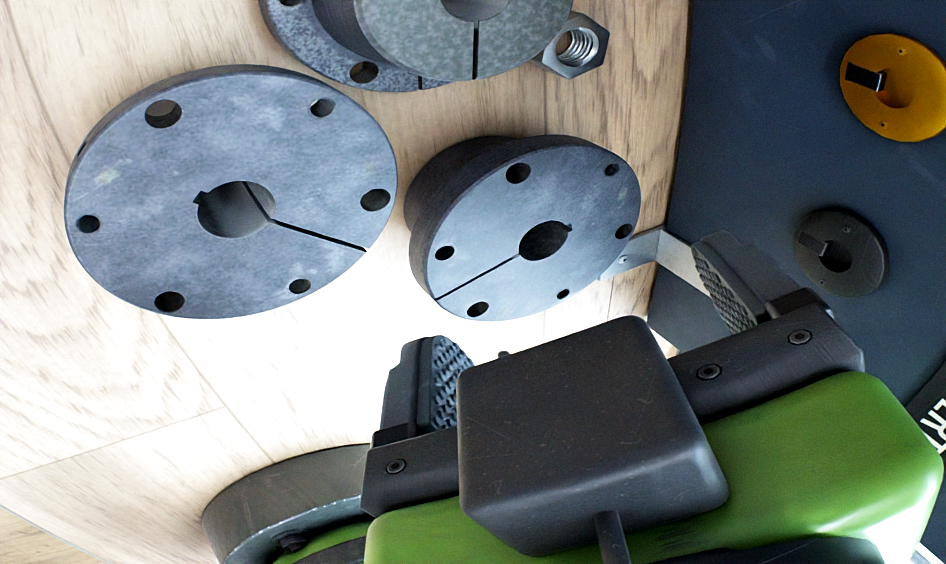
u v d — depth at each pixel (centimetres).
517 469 7.4
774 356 9.8
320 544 31.1
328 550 30.3
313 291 20.1
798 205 25.7
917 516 6.5
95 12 14.3
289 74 14.8
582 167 22.2
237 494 32.6
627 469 6.8
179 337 24.6
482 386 9.4
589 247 25.7
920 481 6.2
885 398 7.8
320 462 34.0
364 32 14.9
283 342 27.8
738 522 7.1
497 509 7.1
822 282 25.5
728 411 9.4
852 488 6.6
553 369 9.0
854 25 18.0
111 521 30.5
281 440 32.7
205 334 25.2
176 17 15.9
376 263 27.3
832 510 6.6
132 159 14.0
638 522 7.5
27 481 25.0
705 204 31.4
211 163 15.3
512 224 22.5
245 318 25.7
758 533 6.8
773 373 9.4
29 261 18.6
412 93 22.3
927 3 14.6
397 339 31.5
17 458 23.7
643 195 33.1
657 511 7.3
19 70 14.2
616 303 39.4
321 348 29.2
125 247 15.6
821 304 10.9
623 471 6.8
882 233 22.0
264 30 17.8
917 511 6.4
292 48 17.5
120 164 13.9
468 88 23.2
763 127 25.2
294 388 30.3
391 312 29.9
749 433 8.5
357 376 32.0
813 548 6.2
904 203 20.3
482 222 21.7
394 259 27.6
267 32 17.9
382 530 9.8
